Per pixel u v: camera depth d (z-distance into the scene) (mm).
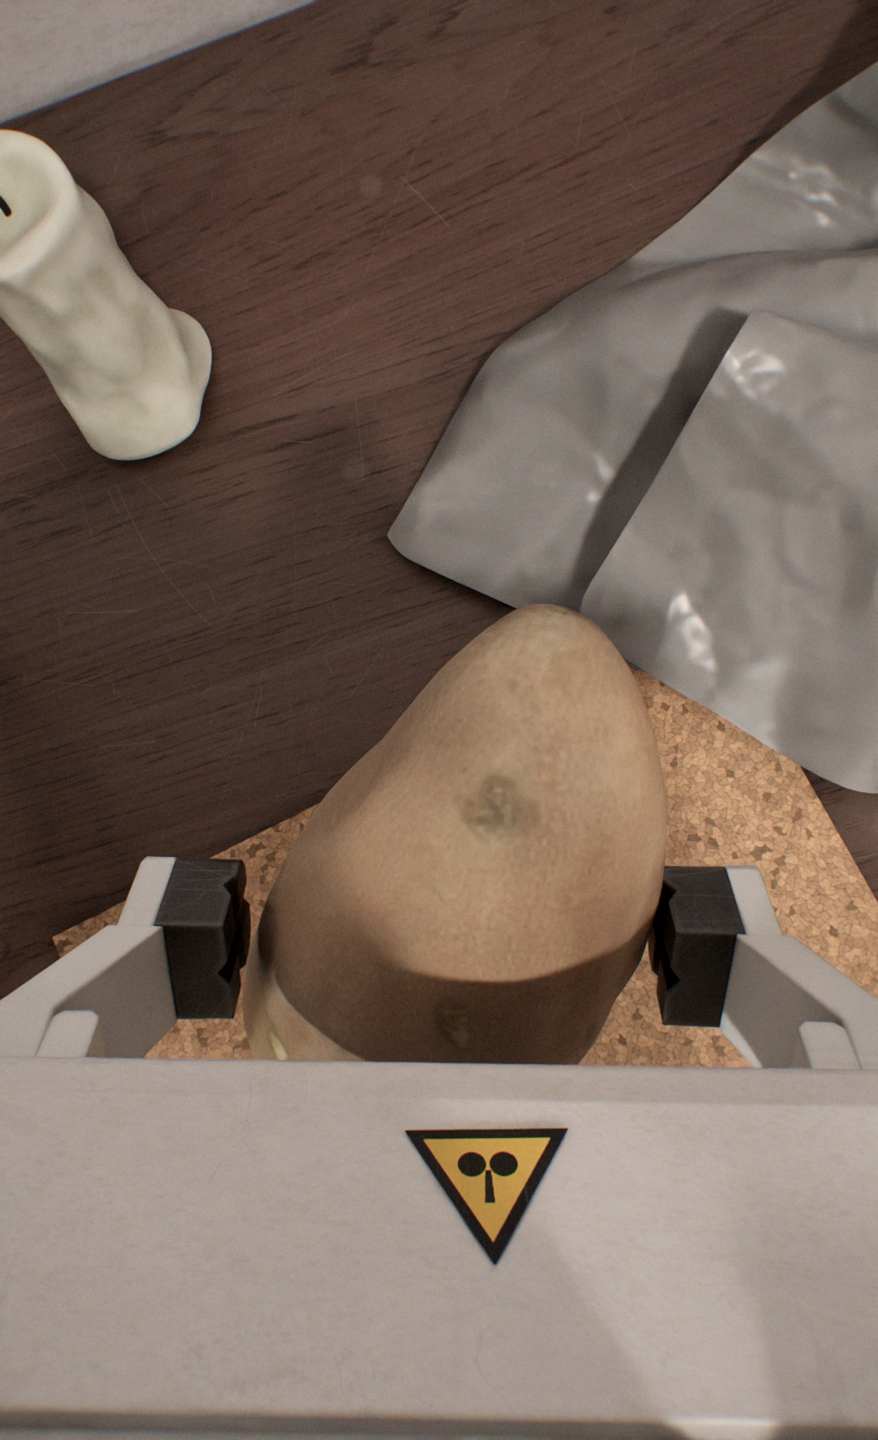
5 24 435
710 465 338
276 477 413
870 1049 135
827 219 399
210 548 411
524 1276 102
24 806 402
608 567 359
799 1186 110
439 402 410
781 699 349
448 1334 98
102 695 406
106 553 416
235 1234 106
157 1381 94
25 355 436
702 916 158
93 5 438
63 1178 111
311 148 436
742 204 403
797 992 146
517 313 412
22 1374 95
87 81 470
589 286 401
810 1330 98
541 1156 113
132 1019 154
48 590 416
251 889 381
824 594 332
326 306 423
